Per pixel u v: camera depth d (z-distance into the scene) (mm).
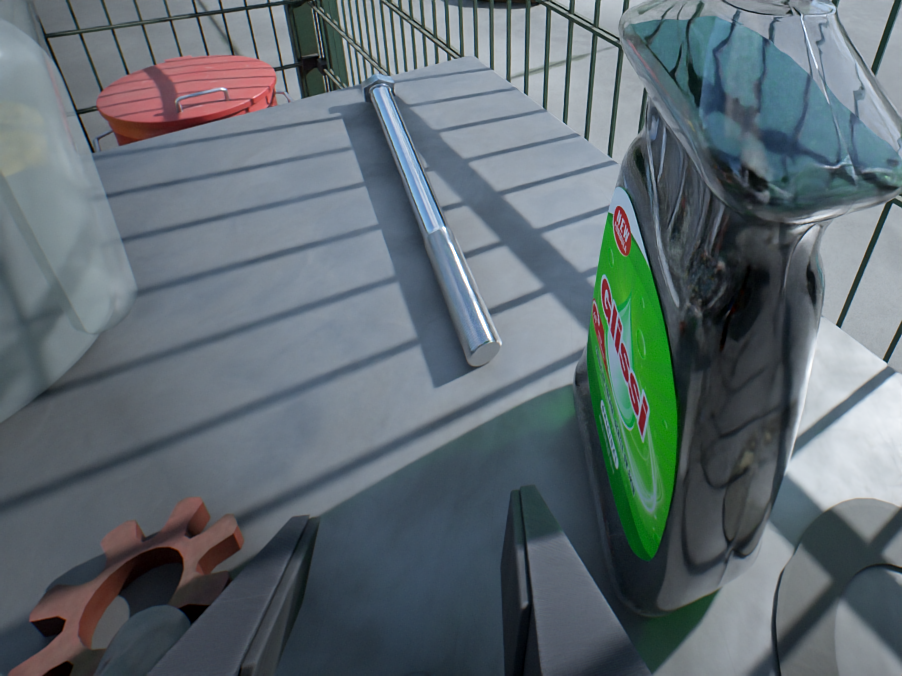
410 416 247
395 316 290
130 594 183
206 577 181
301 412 241
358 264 315
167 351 255
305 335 273
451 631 187
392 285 306
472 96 496
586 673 75
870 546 228
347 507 214
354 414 244
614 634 81
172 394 239
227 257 306
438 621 189
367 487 220
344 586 193
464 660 182
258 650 75
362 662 178
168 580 188
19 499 200
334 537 205
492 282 319
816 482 249
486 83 521
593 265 342
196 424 231
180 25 2129
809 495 243
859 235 1642
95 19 2069
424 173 370
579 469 238
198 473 216
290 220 336
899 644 203
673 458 155
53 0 2148
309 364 260
